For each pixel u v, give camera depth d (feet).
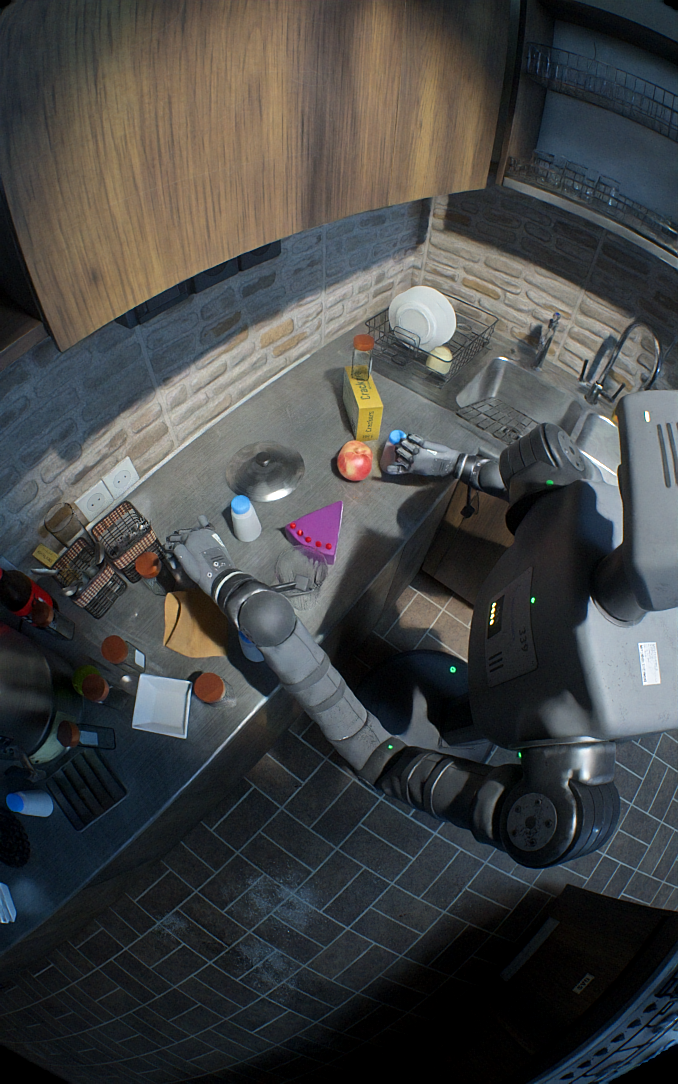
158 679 2.346
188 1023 2.218
